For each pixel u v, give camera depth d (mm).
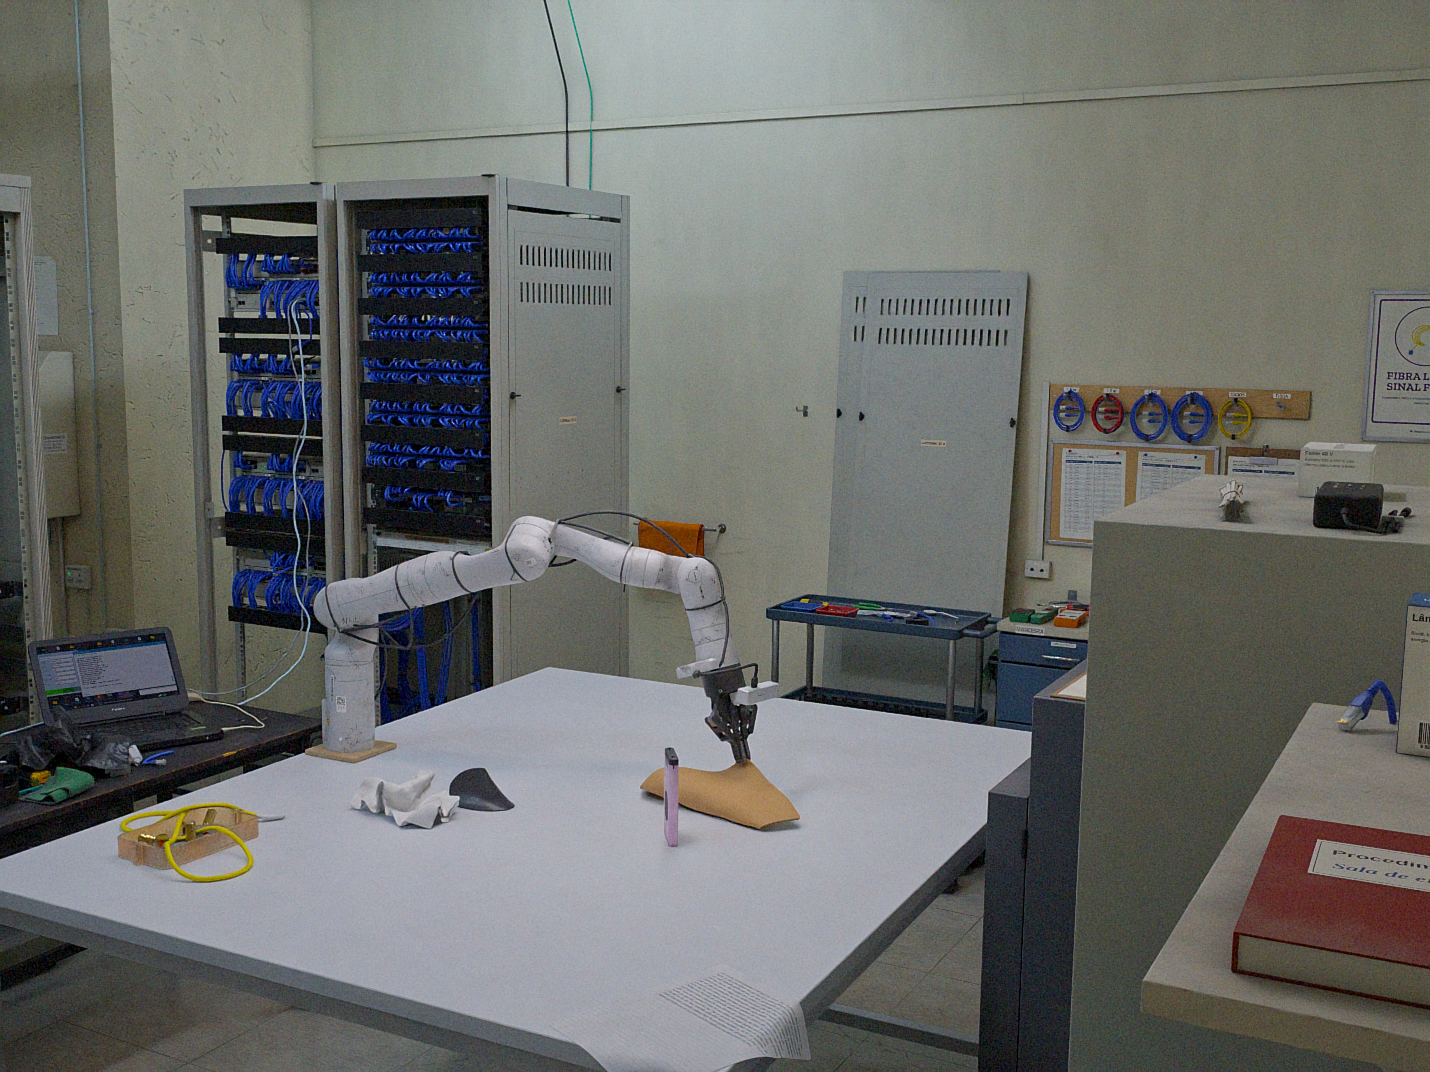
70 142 5534
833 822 2558
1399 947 748
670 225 5539
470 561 2725
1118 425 4777
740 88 5340
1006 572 5080
